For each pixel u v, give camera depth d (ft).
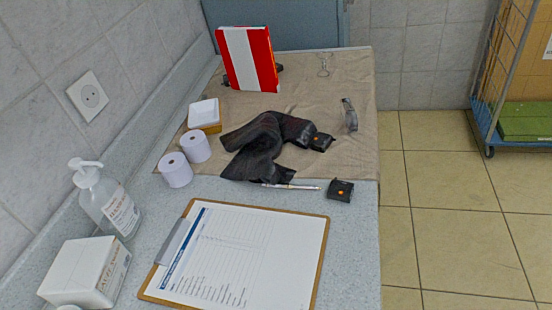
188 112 3.089
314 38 4.038
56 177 2.131
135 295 1.940
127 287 1.986
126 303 1.912
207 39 4.037
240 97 3.367
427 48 6.355
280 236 2.065
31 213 1.971
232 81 3.413
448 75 6.649
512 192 5.413
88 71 2.345
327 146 2.572
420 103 7.204
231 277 1.913
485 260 4.667
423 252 4.894
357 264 1.870
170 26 3.392
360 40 6.493
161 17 3.238
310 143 2.577
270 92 3.349
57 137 2.136
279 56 3.906
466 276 4.547
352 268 1.857
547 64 5.796
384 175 6.097
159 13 3.205
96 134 2.452
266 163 2.269
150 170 2.748
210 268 1.976
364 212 2.119
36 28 1.992
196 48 3.769
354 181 2.321
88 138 2.381
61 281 1.805
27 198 1.946
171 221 2.310
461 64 6.444
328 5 3.740
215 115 2.982
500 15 5.538
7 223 1.837
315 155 2.571
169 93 3.245
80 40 2.305
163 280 1.966
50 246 2.009
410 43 6.350
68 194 2.220
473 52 6.244
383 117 7.329
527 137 5.519
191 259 2.042
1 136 1.803
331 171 2.421
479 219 5.148
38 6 2.004
